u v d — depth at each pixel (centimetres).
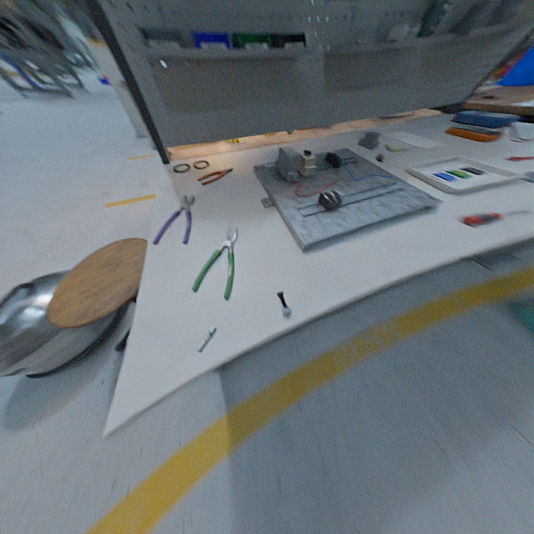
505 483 76.3
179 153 85.5
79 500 72.0
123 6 47.5
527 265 133.6
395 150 84.5
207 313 34.2
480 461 78.0
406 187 59.4
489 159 78.4
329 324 101.4
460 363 94.3
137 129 299.5
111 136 309.1
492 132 88.6
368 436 77.7
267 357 91.2
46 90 476.3
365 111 96.6
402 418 81.3
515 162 76.1
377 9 67.5
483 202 58.5
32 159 243.7
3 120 344.9
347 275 39.8
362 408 81.8
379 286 38.2
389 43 64.8
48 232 152.7
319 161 73.2
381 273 40.3
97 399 84.8
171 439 76.6
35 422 83.3
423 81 97.0
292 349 93.4
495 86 158.2
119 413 26.6
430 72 94.8
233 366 89.0
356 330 99.9
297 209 51.5
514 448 81.1
